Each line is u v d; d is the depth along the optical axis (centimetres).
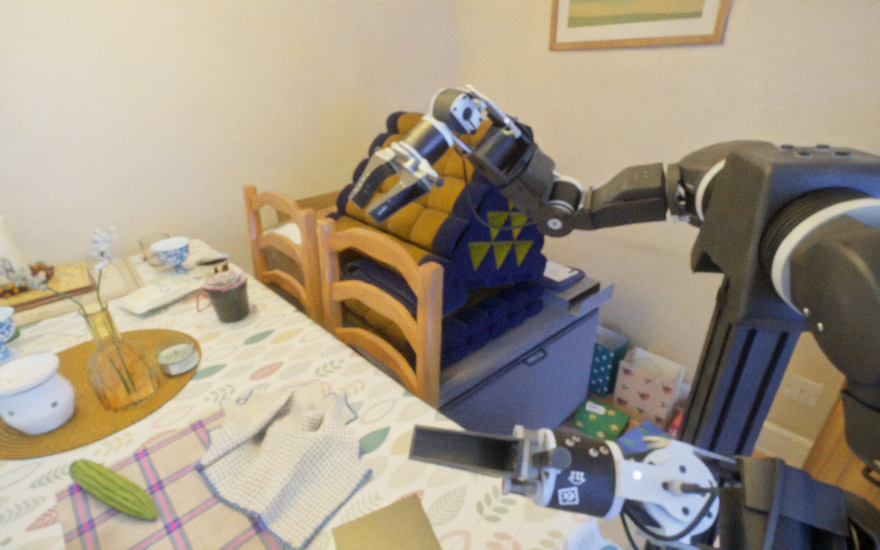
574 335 151.1
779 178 37.2
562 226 65.4
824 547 31.3
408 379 91.0
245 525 57.8
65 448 70.4
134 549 55.4
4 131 118.4
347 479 63.1
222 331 100.8
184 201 152.7
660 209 58.8
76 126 127.7
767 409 49.6
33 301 111.9
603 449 32.5
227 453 68.2
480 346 127.0
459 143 61.9
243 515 59.1
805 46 117.8
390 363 95.9
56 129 125.1
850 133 116.7
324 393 80.8
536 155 64.0
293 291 127.4
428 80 204.3
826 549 31.1
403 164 61.3
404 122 137.6
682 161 56.9
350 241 95.0
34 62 118.0
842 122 117.2
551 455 25.7
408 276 81.9
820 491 31.8
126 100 133.4
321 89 172.2
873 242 27.9
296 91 166.1
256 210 132.0
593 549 57.8
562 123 179.9
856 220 31.3
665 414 163.7
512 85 192.2
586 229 65.6
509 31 184.6
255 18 149.3
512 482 33.9
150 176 143.8
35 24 115.9
